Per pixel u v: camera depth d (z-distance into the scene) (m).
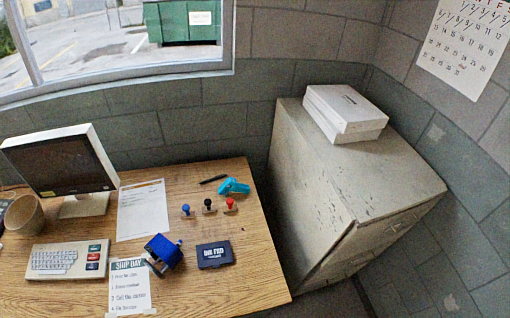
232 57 0.846
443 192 0.616
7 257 0.514
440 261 0.681
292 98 0.969
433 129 0.703
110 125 0.833
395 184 0.622
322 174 0.651
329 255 0.683
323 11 0.743
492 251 0.470
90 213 0.735
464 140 0.580
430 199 0.616
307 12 0.735
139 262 0.646
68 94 0.680
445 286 0.642
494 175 0.479
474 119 0.533
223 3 0.700
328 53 0.882
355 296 1.236
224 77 0.845
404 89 0.811
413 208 0.586
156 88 0.792
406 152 0.752
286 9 0.711
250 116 1.016
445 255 0.660
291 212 0.957
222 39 0.798
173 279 0.624
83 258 0.593
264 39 0.776
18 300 0.424
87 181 0.693
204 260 0.672
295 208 0.904
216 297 0.600
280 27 0.756
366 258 0.938
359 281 1.235
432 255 0.723
